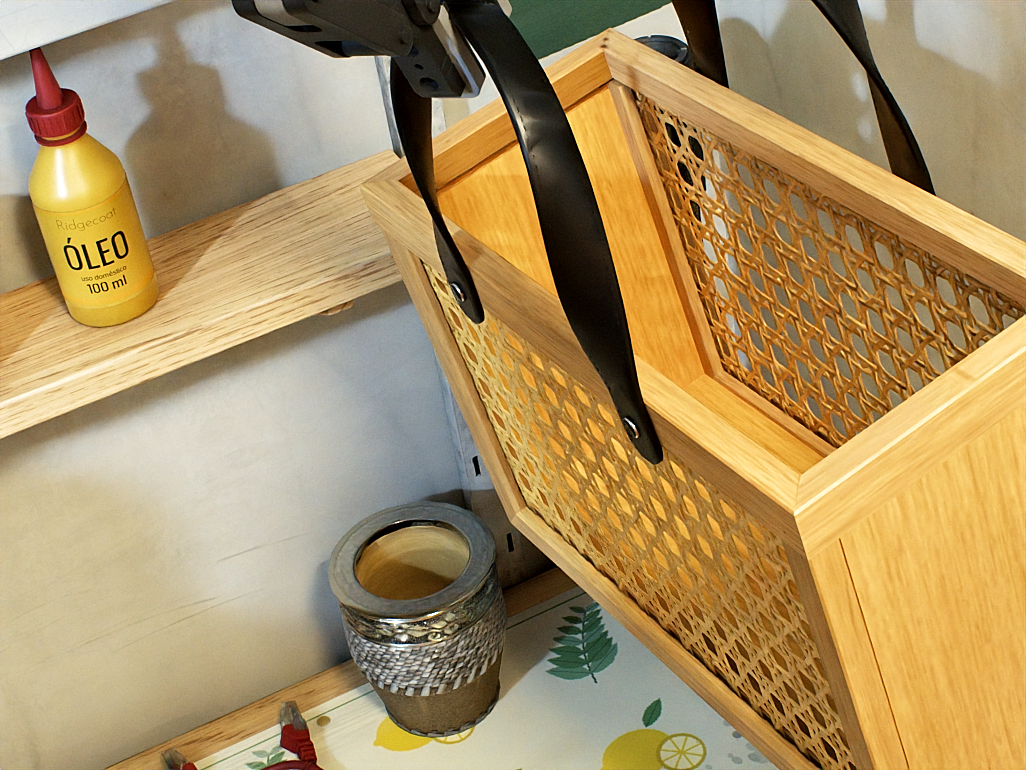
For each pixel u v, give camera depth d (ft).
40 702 3.622
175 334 2.962
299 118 3.238
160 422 3.424
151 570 3.579
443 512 3.599
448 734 3.640
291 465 3.596
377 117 3.302
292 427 3.553
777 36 3.280
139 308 2.997
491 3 2.148
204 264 3.095
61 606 3.532
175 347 2.968
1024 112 2.714
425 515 3.600
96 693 3.669
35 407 2.915
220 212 3.205
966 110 2.845
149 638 3.657
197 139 3.177
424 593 3.694
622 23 3.417
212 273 3.072
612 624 3.805
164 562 3.583
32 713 3.627
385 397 3.611
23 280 3.170
